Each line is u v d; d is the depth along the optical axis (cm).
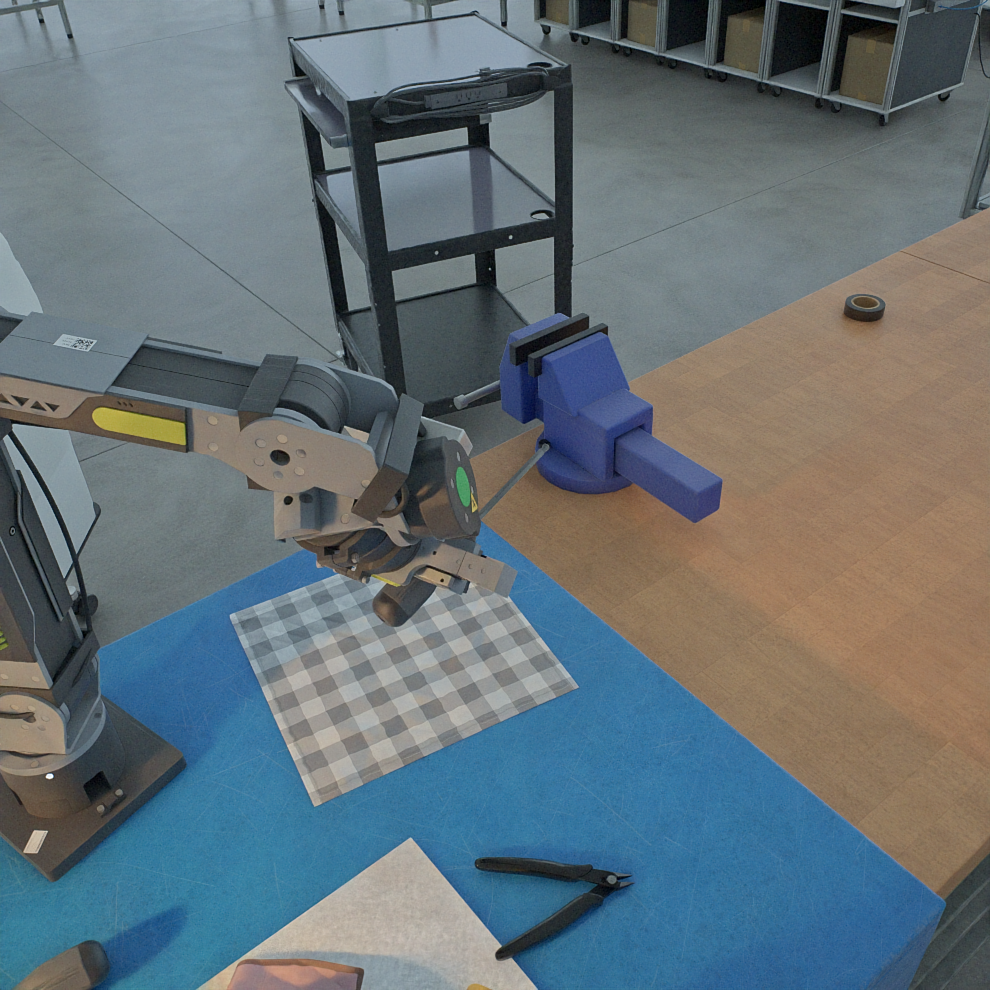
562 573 114.2
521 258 399.2
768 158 474.5
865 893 76.9
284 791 86.6
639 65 607.3
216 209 454.2
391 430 62.9
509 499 125.4
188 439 58.5
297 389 58.7
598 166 476.0
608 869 79.4
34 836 82.3
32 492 189.9
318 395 59.1
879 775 91.0
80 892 79.9
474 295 333.5
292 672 97.3
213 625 103.1
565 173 254.7
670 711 91.6
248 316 370.1
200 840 83.1
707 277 378.8
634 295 369.8
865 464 127.9
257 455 58.0
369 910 77.3
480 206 272.4
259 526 272.4
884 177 449.6
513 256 401.0
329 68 249.1
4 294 173.2
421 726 91.4
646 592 111.2
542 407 131.5
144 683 97.2
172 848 82.7
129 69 651.5
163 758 88.1
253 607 104.8
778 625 106.3
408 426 60.6
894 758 92.4
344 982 72.4
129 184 484.4
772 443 132.4
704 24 603.4
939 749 93.0
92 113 578.7
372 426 62.1
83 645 78.9
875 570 112.4
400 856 80.8
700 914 76.1
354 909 77.4
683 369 148.2
